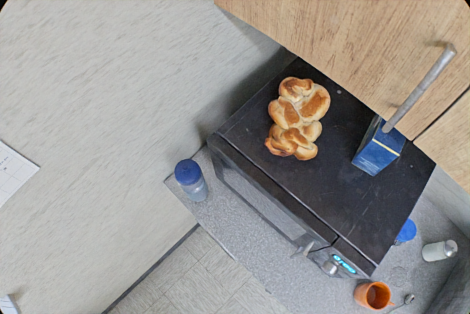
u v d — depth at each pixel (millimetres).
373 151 537
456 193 750
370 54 341
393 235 552
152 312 1534
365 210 578
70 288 911
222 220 863
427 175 607
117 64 465
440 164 366
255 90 995
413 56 291
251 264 807
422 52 277
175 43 539
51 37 332
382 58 330
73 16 337
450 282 712
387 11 276
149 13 438
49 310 884
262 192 632
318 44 401
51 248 663
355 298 743
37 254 626
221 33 625
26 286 666
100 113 513
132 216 929
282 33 443
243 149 641
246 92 950
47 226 595
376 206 580
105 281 1147
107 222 819
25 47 309
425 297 739
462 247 796
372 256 537
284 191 601
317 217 580
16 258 562
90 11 353
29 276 651
